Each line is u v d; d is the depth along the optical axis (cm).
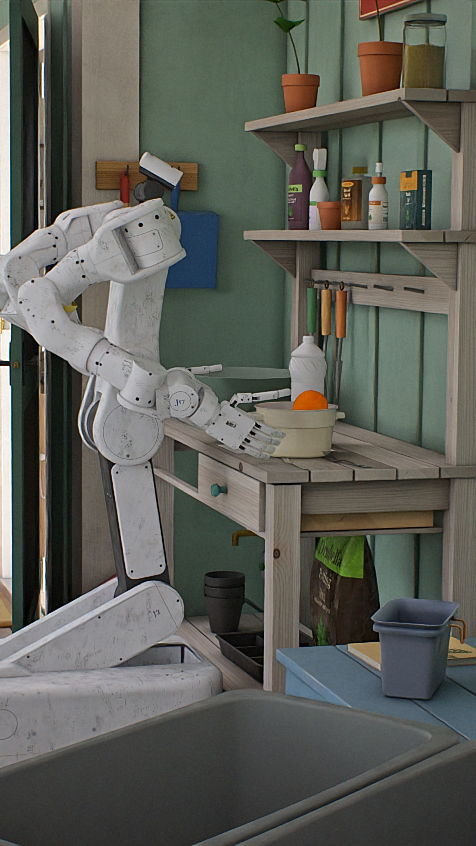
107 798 163.2
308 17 488.9
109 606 387.0
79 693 370.4
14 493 467.6
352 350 459.1
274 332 517.0
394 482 372.1
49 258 399.6
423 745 160.9
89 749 160.8
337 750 173.2
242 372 473.7
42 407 688.2
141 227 362.1
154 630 390.2
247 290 513.4
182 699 376.8
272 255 475.1
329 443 386.1
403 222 386.9
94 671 384.4
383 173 434.2
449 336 374.1
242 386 438.7
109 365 360.3
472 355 370.6
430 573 409.5
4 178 663.9
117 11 492.4
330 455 379.5
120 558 393.0
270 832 137.0
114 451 381.9
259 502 367.7
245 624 475.4
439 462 377.8
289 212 459.3
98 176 494.3
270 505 364.3
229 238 510.2
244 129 507.9
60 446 547.7
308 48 489.6
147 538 391.7
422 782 153.6
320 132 472.7
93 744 161.2
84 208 403.2
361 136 449.1
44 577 576.0
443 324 398.8
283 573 364.2
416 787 152.8
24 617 479.5
